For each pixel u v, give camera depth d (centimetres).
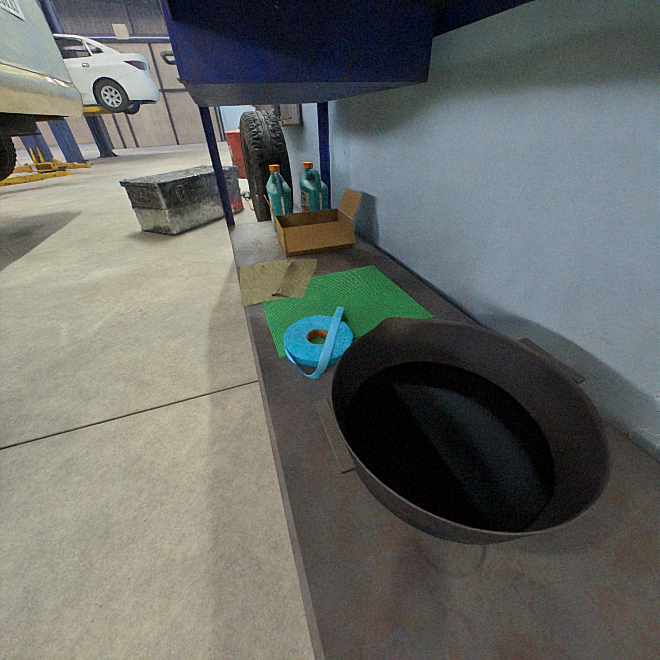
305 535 39.2
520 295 67.3
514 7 50.5
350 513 41.3
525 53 53.9
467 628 31.4
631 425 51.4
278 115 216.6
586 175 49.4
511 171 62.3
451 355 63.3
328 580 35.3
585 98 46.9
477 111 66.7
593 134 47.1
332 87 74.2
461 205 78.2
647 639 29.8
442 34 70.7
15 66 156.0
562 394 47.2
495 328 76.7
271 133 158.1
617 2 40.4
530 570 35.2
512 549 37.1
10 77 145.9
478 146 68.7
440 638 30.8
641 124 41.3
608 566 35.1
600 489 32.6
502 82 59.4
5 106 144.5
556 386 48.4
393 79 67.5
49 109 184.8
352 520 40.6
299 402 58.0
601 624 31.0
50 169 551.2
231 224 159.4
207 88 64.2
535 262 62.0
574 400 45.0
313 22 57.2
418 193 94.4
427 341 63.3
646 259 44.4
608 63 43.1
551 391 49.2
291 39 57.6
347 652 30.3
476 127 68.0
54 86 188.9
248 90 72.3
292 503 42.6
